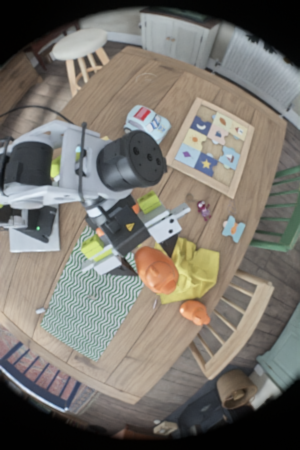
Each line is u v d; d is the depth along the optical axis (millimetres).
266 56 854
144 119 559
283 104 1241
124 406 1279
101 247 286
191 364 1315
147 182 191
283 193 684
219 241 631
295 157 1418
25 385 483
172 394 1290
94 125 658
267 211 1388
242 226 626
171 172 646
